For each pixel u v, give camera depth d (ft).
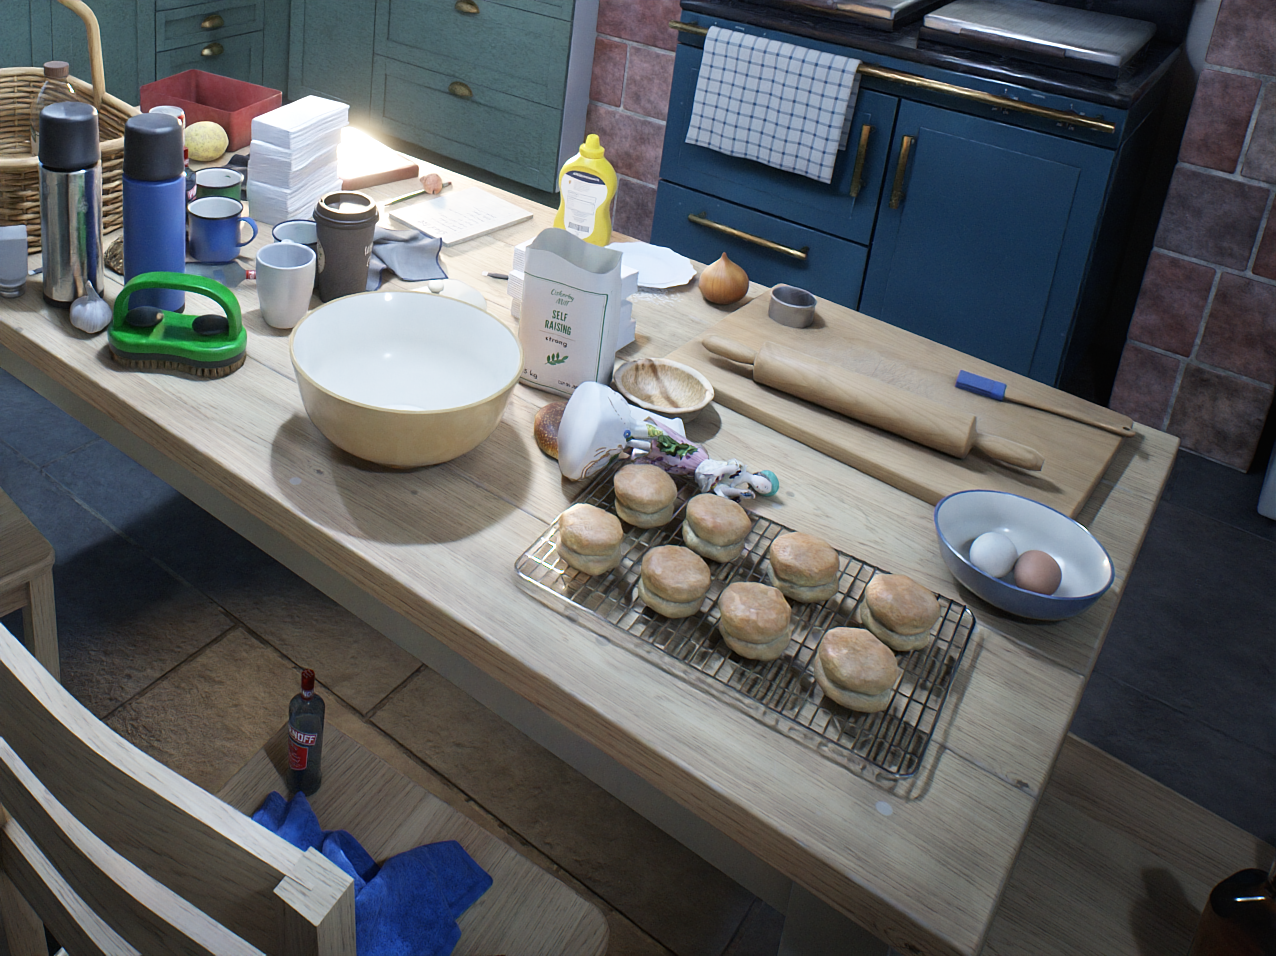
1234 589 7.946
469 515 4.285
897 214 9.793
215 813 2.434
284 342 5.355
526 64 12.397
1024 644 3.846
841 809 3.210
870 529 4.350
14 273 5.538
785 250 10.297
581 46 12.177
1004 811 3.236
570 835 5.895
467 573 3.997
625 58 12.131
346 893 2.299
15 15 11.769
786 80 9.881
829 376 4.909
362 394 4.874
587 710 3.505
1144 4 10.217
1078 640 3.874
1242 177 8.869
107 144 6.036
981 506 4.283
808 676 3.655
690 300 5.988
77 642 6.887
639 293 6.027
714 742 3.396
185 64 13.648
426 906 3.844
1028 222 9.127
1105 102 8.610
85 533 7.776
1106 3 10.403
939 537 4.047
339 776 4.407
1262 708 6.965
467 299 5.444
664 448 4.282
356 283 5.658
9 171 5.777
